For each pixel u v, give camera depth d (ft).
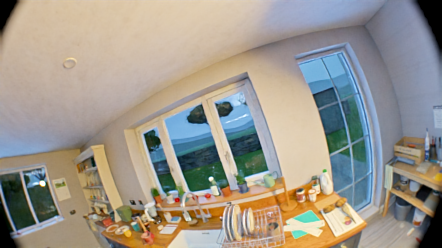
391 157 2.160
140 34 1.809
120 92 3.324
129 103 4.279
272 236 1.958
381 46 1.974
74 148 6.024
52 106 1.884
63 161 5.073
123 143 4.973
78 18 0.824
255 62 3.563
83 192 5.673
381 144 2.378
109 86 2.781
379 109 2.407
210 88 4.149
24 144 1.810
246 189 3.864
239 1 1.742
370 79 2.481
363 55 2.492
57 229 2.605
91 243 4.204
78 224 4.193
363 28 2.311
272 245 1.928
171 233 3.264
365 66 2.511
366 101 2.832
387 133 2.277
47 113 1.910
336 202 1.988
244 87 4.280
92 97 2.766
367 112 2.833
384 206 1.921
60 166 4.737
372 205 2.535
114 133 5.154
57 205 3.646
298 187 3.245
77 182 5.596
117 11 1.146
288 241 1.850
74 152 6.130
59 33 0.767
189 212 4.128
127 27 1.523
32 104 1.231
